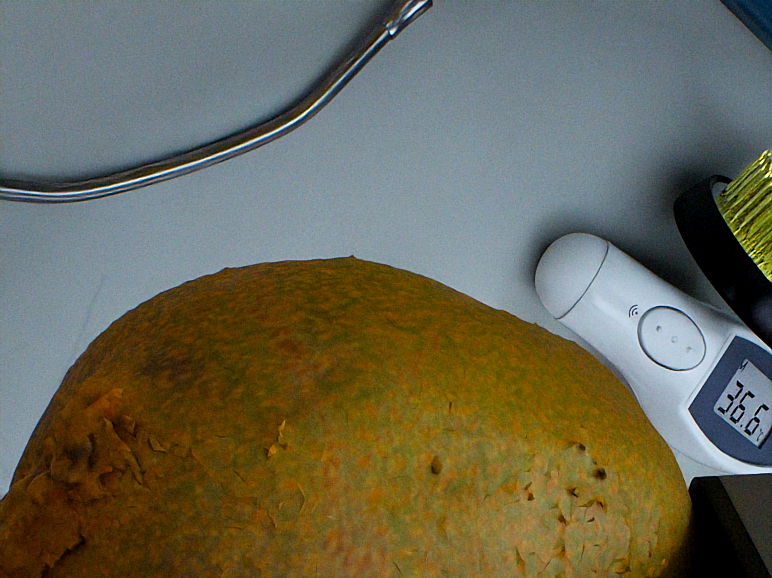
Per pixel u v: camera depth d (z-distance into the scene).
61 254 0.341
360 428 0.097
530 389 0.105
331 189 0.382
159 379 0.098
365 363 0.099
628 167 0.454
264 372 0.097
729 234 0.438
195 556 0.095
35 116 0.322
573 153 0.435
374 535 0.096
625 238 0.469
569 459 0.106
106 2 0.320
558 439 0.105
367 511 0.096
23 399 0.353
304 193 0.377
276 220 0.376
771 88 0.481
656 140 0.456
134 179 0.339
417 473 0.098
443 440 0.099
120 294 0.356
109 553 0.097
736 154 0.485
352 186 0.387
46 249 0.338
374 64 0.373
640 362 0.444
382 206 0.396
